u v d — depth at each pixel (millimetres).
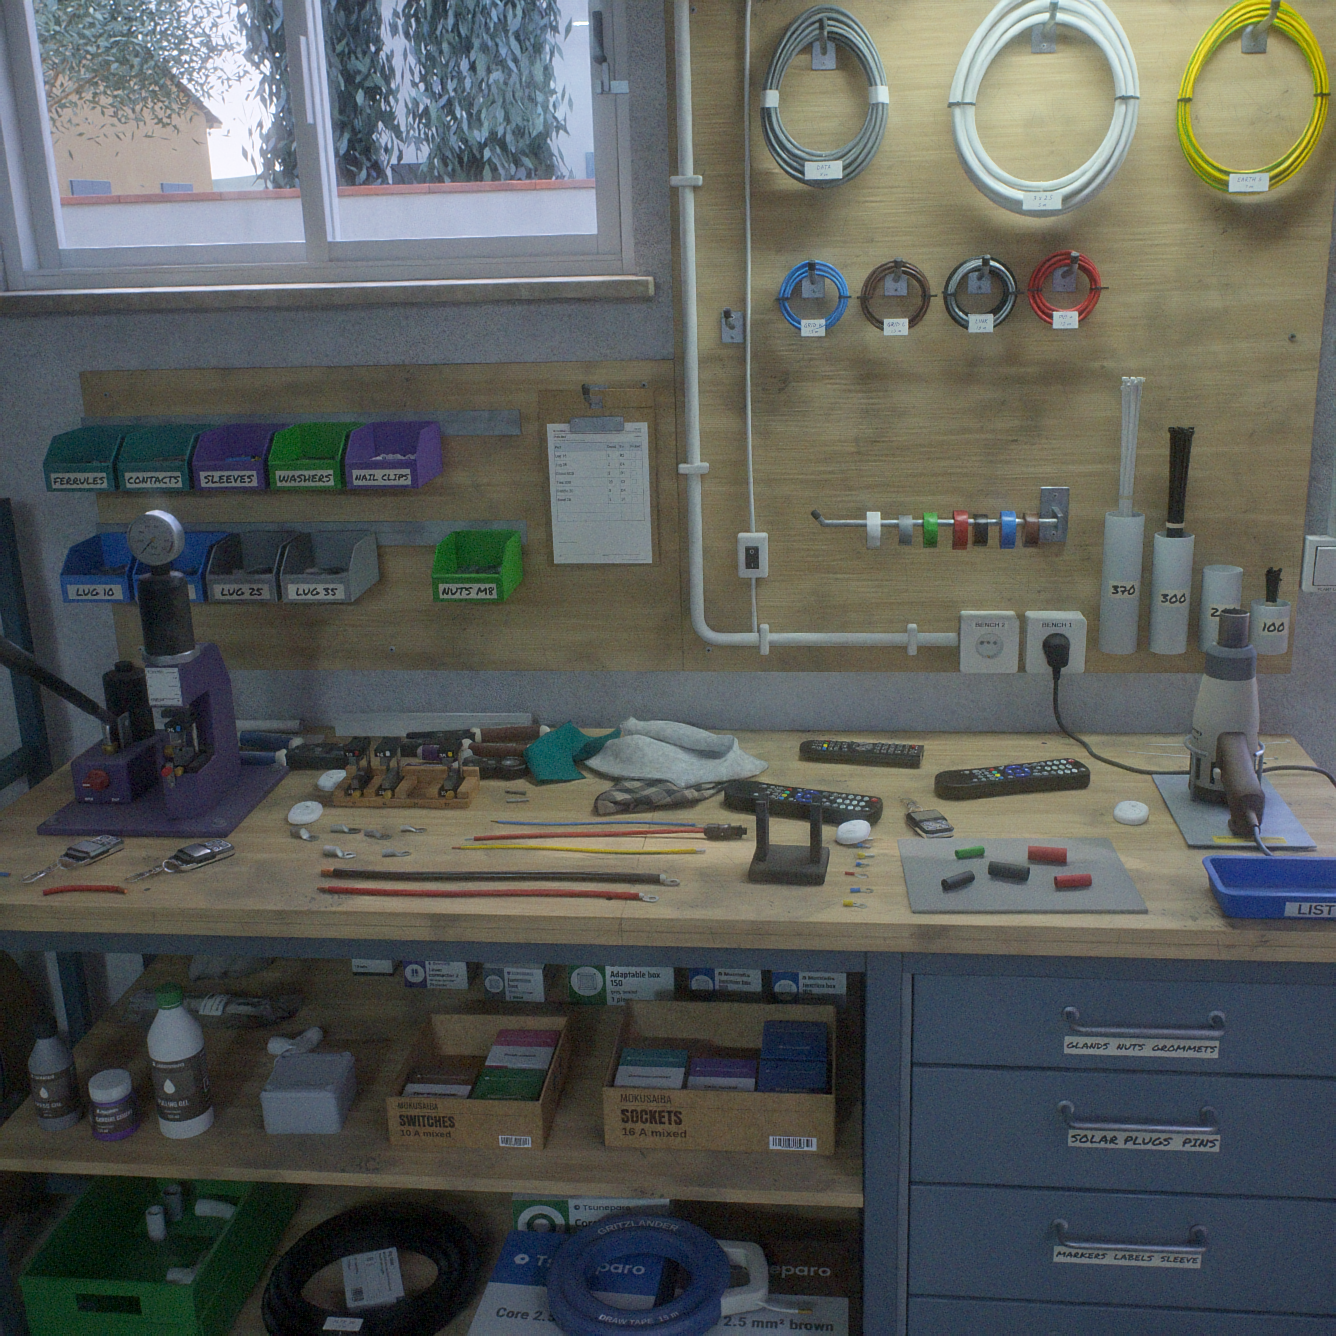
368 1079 2062
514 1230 2179
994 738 2219
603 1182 1827
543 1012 2222
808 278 2108
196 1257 2255
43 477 2338
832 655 2264
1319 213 2015
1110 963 1671
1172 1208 1759
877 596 2231
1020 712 2277
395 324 2210
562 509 2232
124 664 2085
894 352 2127
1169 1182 1749
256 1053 2135
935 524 2112
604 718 2352
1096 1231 1779
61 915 1770
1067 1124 1706
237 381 2242
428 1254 2214
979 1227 1794
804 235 2095
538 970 2235
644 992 2225
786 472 2193
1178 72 1985
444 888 1777
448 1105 1888
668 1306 1966
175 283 2314
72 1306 2013
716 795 2035
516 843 1899
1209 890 1712
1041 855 1779
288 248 2331
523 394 2201
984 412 2138
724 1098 1859
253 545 2299
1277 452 2110
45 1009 2620
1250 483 2126
